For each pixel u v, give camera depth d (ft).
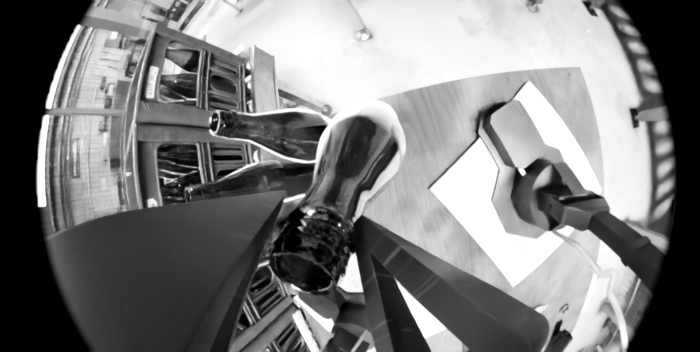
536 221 0.746
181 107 1.025
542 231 0.905
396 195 1.333
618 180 1.558
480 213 1.096
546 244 0.912
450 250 1.231
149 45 0.648
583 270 0.776
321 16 3.562
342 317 1.310
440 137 1.190
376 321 0.168
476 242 1.160
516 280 1.008
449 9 2.617
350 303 1.474
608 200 1.729
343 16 3.386
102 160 5.788
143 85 0.703
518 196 0.883
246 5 4.483
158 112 0.837
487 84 1.026
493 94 1.021
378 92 3.356
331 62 3.605
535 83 0.880
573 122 0.788
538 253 0.939
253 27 4.362
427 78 3.020
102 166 6.075
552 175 0.693
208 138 1.273
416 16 2.879
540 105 0.858
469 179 1.106
